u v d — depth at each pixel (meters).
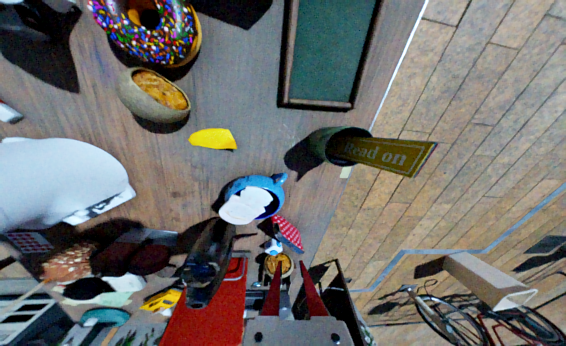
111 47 0.205
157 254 0.313
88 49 0.204
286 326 0.124
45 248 0.353
